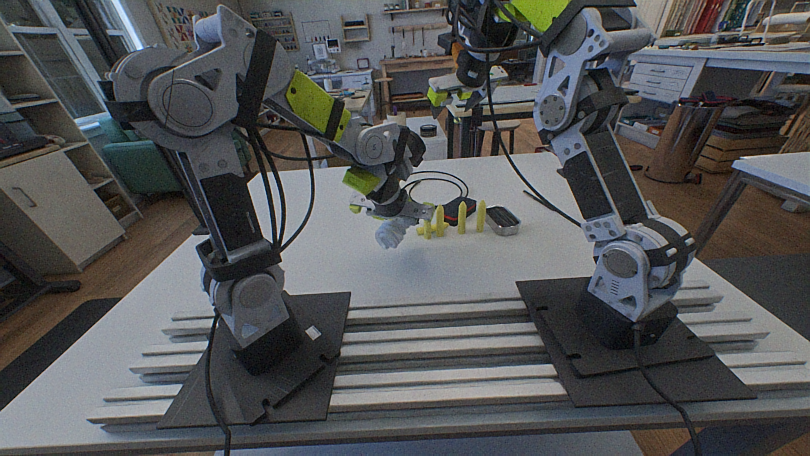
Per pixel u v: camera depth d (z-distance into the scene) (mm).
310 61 5146
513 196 837
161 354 428
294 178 1072
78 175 1942
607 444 754
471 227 716
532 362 414
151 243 2190
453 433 393
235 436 362
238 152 3065
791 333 424
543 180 912
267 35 241
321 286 576
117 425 366
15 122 1654
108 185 2357
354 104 2456
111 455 414
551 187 867
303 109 293
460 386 360
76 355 479
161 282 621
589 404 321
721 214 1173
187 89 216
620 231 314
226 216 277
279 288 355
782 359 354
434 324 466
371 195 456
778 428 408
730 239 1764
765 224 1864
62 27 2383
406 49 5435
